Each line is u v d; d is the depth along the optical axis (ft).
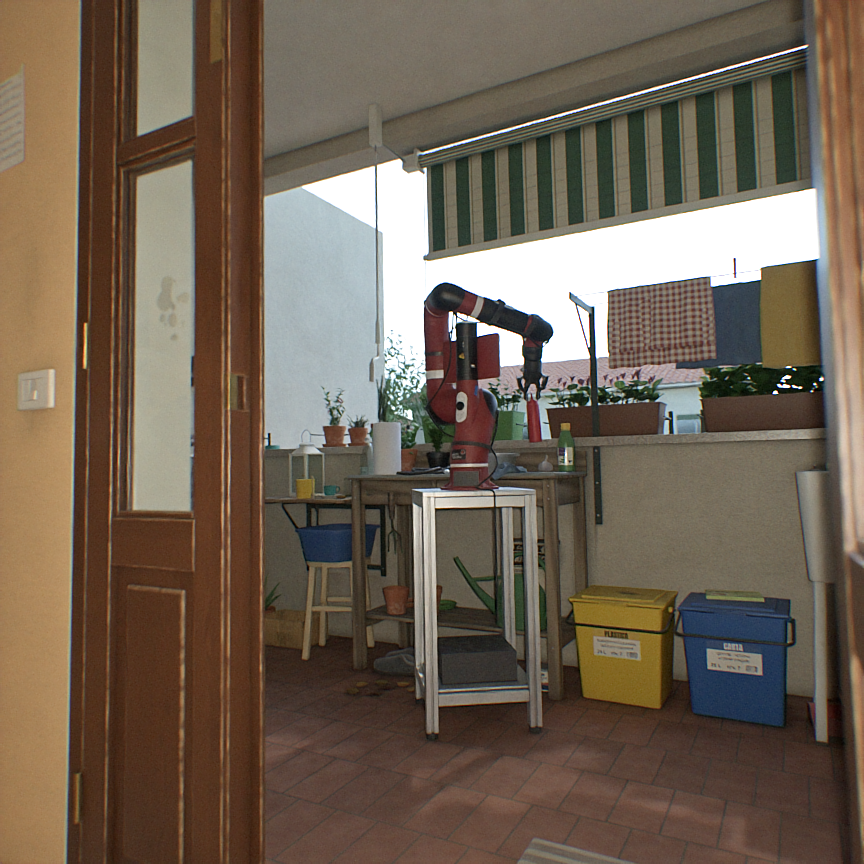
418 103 11.157
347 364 17.353
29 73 4.846
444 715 7.801
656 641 7.885
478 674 7.425
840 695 7.659
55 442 4.488
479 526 10.460
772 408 8.625
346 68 10.155
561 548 9.812
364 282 18.228
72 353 4.446
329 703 8.271
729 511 8.755
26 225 4.774
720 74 9.525
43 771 4.378
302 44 9.569
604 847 5.049
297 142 12.408
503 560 8.419
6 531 4.711
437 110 11.193
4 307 4.858
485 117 10.883
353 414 17.485
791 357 7.609
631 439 9.355
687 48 9.295
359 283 18.013
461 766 6.459
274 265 15.061
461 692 7.218
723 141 9.677
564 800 5.768
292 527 12.256
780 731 7.179
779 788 5.922
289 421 15.261
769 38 8.999
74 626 4.313
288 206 15.582
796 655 8.314
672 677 8.553
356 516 9.812
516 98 10.508
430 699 7.120
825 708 6.816
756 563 8.575
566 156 10.805
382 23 9.149
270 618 11.589
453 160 11.807
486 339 7.924
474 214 11.573
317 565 10.248
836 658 8.111
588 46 9.727
